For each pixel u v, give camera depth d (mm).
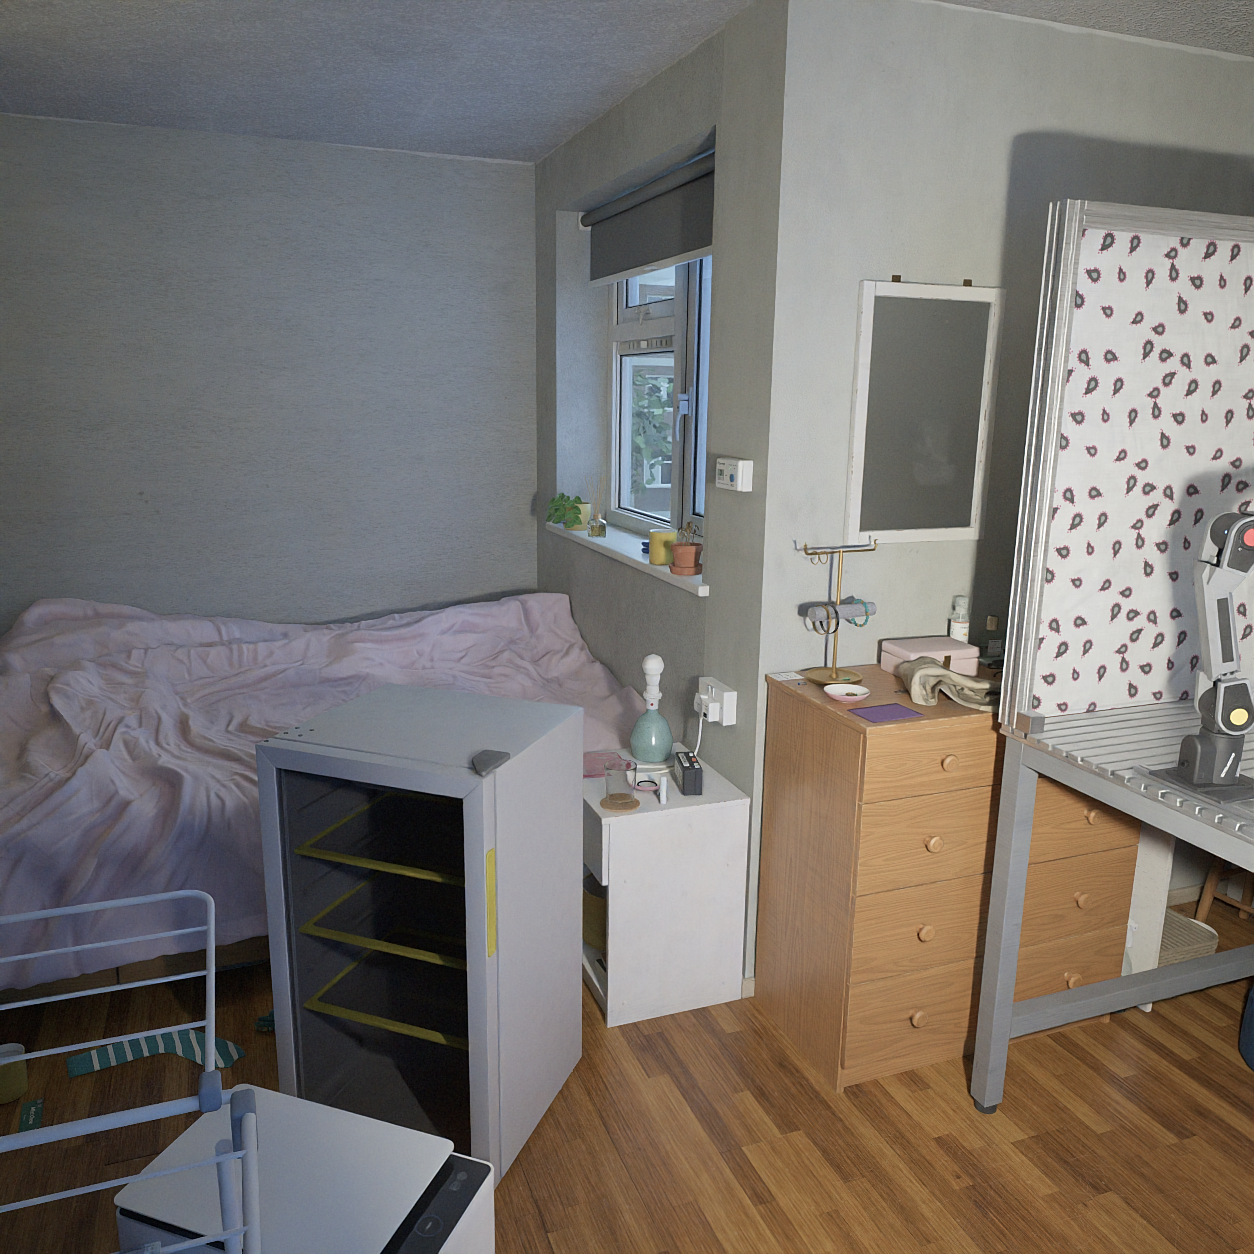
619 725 2989
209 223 3492
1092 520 2016
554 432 3825
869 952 2173
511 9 2302
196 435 3618
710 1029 2471
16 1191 1947
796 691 2284
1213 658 1613
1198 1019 2536
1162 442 2038
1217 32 2388
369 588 3947
